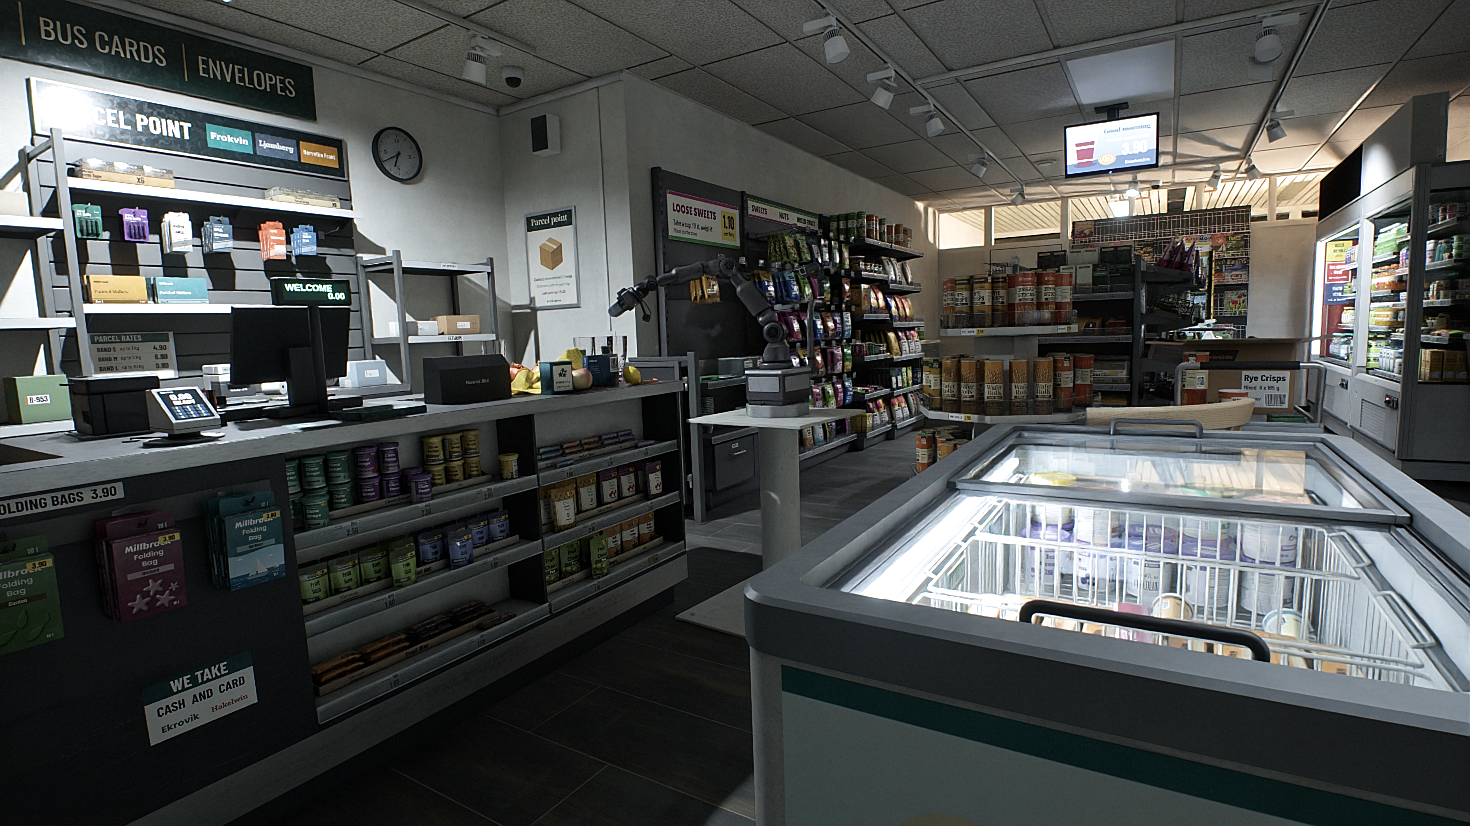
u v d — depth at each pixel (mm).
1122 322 4005
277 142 3444
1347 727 443
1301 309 7587
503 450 2266
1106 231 8470
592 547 2466
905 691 611
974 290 3015
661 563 2748
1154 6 3407
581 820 1602
